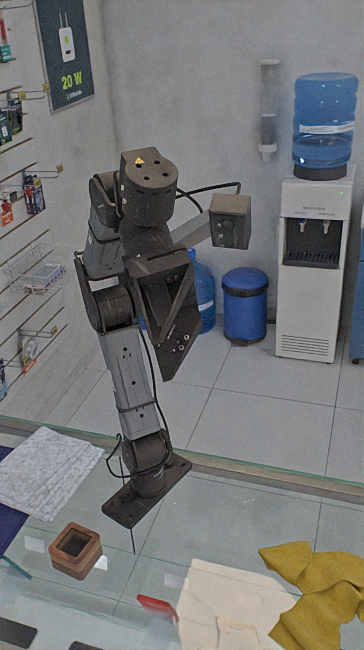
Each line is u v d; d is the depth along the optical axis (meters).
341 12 2.501
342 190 2.499
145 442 0.984
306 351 2.983
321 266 2.698
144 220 0.653
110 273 0.917
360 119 2.698
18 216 2.314
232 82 2.797
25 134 2.295
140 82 2.941
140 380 0.965
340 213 2.553
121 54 2.899
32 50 2.305
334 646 0.803
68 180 2.696
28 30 2.264
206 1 2.650
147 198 0.628
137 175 0.626
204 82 2.839
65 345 2.856
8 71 2.145
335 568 0.899
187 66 2.826
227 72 2.780
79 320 2.969
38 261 2.483
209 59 2.776
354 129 2.729
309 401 2.743
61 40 2.482
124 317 0.946
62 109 2.557
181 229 0.695
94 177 0.748
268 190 3.017
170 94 2.924
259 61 2.709
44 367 2.685
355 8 2.477
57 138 2.561
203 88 2.856
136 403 0.967
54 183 2.581
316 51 2.610
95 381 2.994
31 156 2.353
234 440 2.546
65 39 2.512
